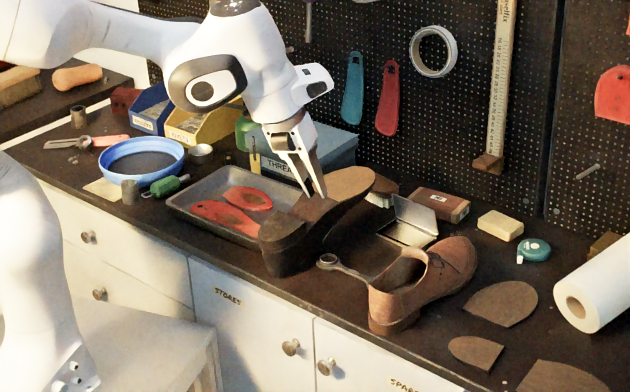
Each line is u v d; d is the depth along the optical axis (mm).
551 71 1514
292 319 1527
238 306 1621
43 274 1363
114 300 1937
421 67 1656
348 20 1762
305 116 1329
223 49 1219
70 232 1942
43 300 1408
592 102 1484
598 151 1514
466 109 1661
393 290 1444
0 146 2103
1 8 1115
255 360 1659
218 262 1598
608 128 1484
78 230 1913
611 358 1321
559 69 1533
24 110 2202
